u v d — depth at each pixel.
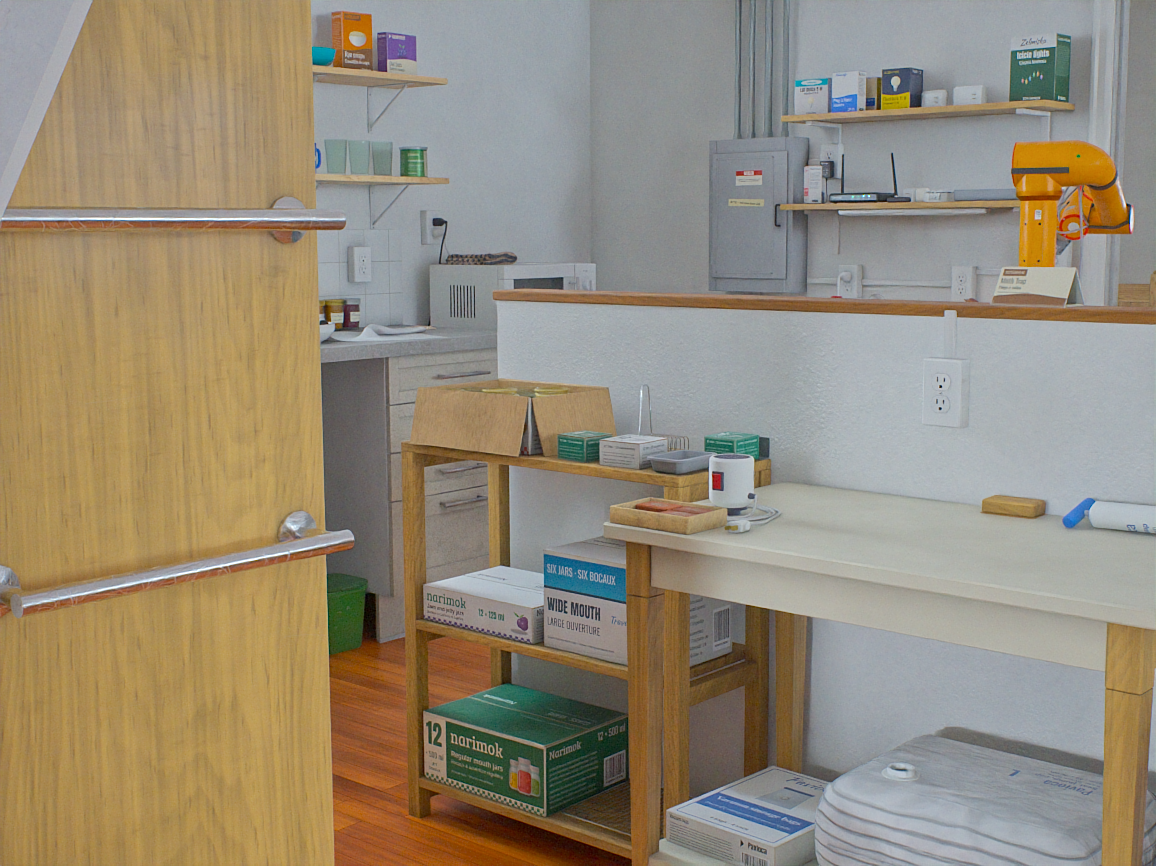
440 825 3.179
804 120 4.998
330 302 4.883
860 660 2.808
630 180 5.779
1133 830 1.964
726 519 2.436
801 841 2.478
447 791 3.148
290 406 1.409
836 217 5.190
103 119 1.241
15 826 1.234
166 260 1.296
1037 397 2.529
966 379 2.595
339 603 4.450
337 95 4.943
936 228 4.964
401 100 5.150
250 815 1.413
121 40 1.247
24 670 1.228
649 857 2.526
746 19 5.363
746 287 5.360
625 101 5.756
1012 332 2.546
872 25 5.042
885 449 2.728
